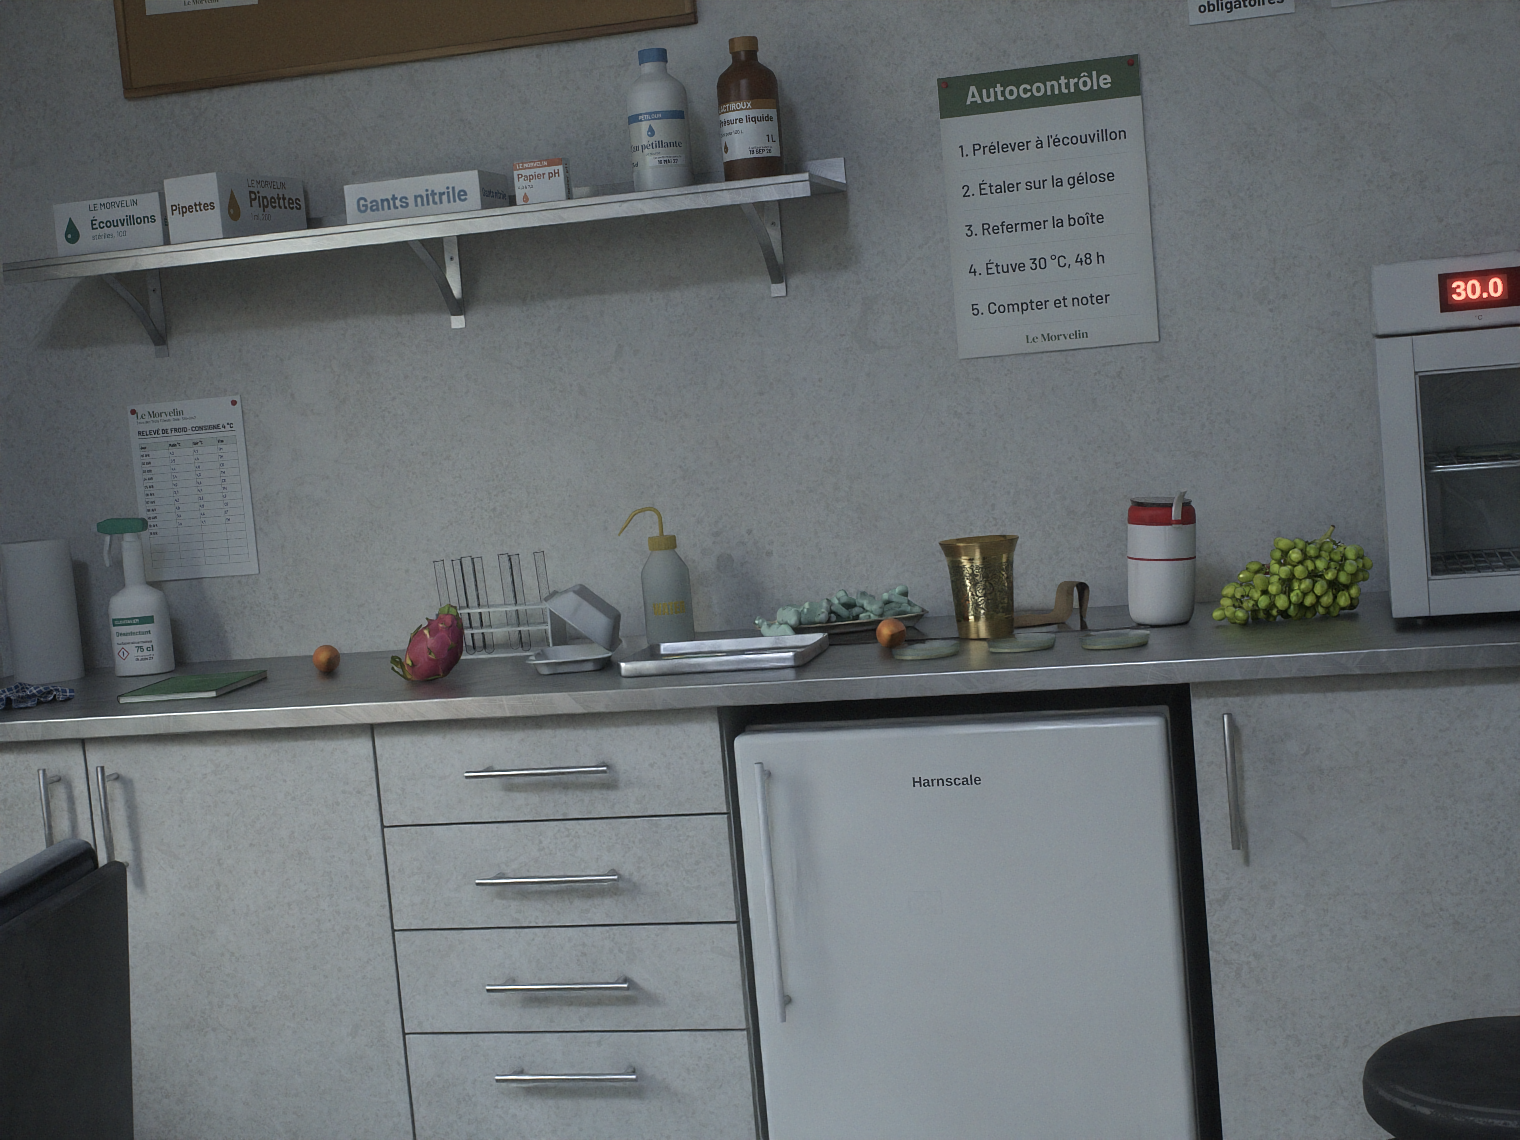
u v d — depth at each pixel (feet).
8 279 11.512
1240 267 10.764
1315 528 10.802
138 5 12.021
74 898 5.524
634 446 11.624
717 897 9.739
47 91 12.260
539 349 11.700
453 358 11.825
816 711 10.033
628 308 11.555
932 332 11.171
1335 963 9.099
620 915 9.861
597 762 9.814
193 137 12.070
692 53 11.332
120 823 10.443
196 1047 10.464
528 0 11.472
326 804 10.166
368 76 11.782
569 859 9.895
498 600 11.902
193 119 12.059
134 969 10.504
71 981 5.501
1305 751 9.042
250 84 11.955
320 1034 10.294
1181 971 9.242
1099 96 10.831
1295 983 9.148
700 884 9.752
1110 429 10.999
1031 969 9.386
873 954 9.553
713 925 9.757
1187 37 10.716
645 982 9.864
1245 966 9.192
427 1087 10.184
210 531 12.267
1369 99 10.537
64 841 5.840
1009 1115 9.476
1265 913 9.150
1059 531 11.114
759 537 11.505
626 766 9.782
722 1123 9.841
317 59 11.795
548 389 11.710
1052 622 10.510
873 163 11.158
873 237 11.196
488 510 11.864
